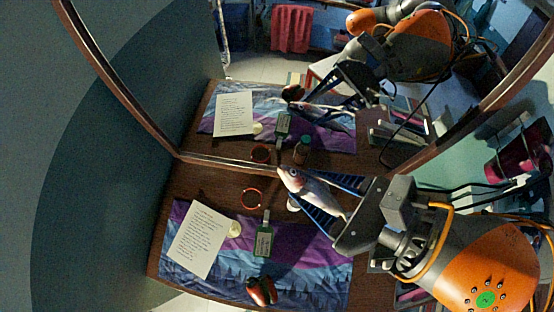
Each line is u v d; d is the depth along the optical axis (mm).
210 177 598
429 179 519
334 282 465
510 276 58
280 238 523
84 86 226
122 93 269
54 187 179
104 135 306
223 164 526
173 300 948
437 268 129
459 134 224
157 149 521
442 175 475
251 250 505
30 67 96
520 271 51
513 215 113
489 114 163
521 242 69
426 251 144
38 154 143
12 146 87
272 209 561
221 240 511
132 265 396
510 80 107
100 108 281
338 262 492
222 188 584
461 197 501
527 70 76
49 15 91
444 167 426
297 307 432
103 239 300
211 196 571
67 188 211
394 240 191
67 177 212
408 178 155
